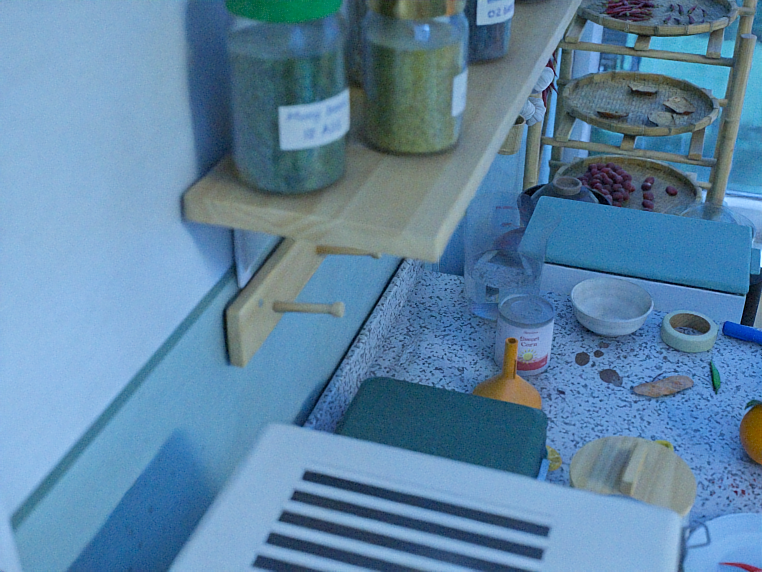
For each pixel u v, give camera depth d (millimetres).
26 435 650
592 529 694
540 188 2091
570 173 2571
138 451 799
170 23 733
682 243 1554
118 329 737
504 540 685
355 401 1112
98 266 697
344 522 697
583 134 3021
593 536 689
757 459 1162
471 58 1017
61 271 656
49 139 620
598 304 1441
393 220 753
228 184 800
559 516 704
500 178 2130
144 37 703
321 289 1153
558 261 1522
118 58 677
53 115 619
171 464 859
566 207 1649
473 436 1059
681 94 2438
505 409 1096
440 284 1509
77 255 670
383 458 752
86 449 723
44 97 608
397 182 805
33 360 643
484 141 870
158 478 840
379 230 745
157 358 802
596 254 1525
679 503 984
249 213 773
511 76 998
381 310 1352
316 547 679
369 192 790
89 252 684
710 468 1180
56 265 650
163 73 736
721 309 1479
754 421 1159
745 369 1339
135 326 761
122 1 670
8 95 576
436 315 1441
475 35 1005
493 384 1258
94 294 698
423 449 1006
